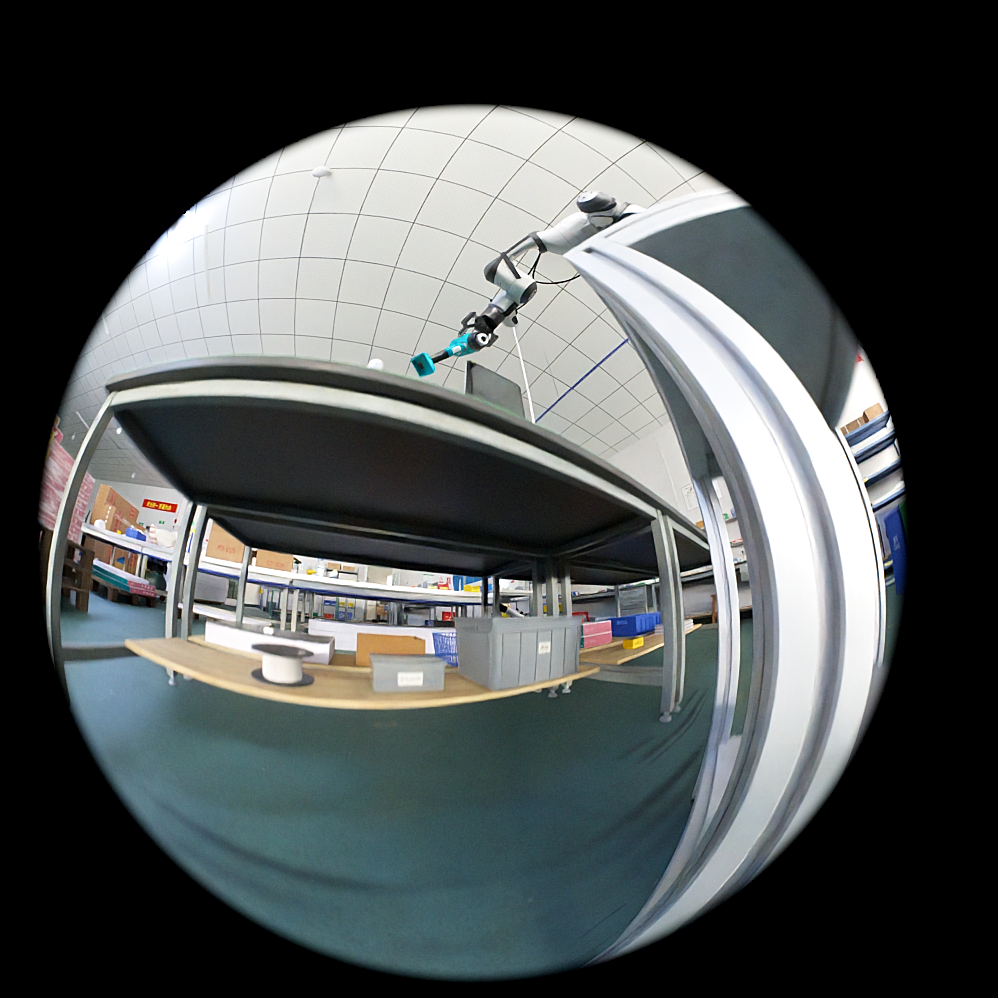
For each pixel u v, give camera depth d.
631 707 0.733
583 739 0.571
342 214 0.667
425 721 0.772
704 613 2.509
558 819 0.251
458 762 0.499
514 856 0.171
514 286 0.493
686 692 0.696
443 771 0.450
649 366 0.171
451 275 1.681
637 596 3.309
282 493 0.661
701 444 0.243
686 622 1.456
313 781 0.300
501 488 0.679
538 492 0.694
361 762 0.435
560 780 0.383
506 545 1.139
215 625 0.600
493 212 0.900
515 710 0.901
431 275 1.665
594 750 0.491
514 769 0.458
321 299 1.668
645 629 1.779
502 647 0.689
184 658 0.320
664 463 3.641
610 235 0.068
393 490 0.689
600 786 0.325
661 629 1.538
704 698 0.571
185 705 0.295
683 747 0.350
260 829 0.102
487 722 0.784
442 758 0.516
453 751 0.560
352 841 0.168
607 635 1.557
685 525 0.873
